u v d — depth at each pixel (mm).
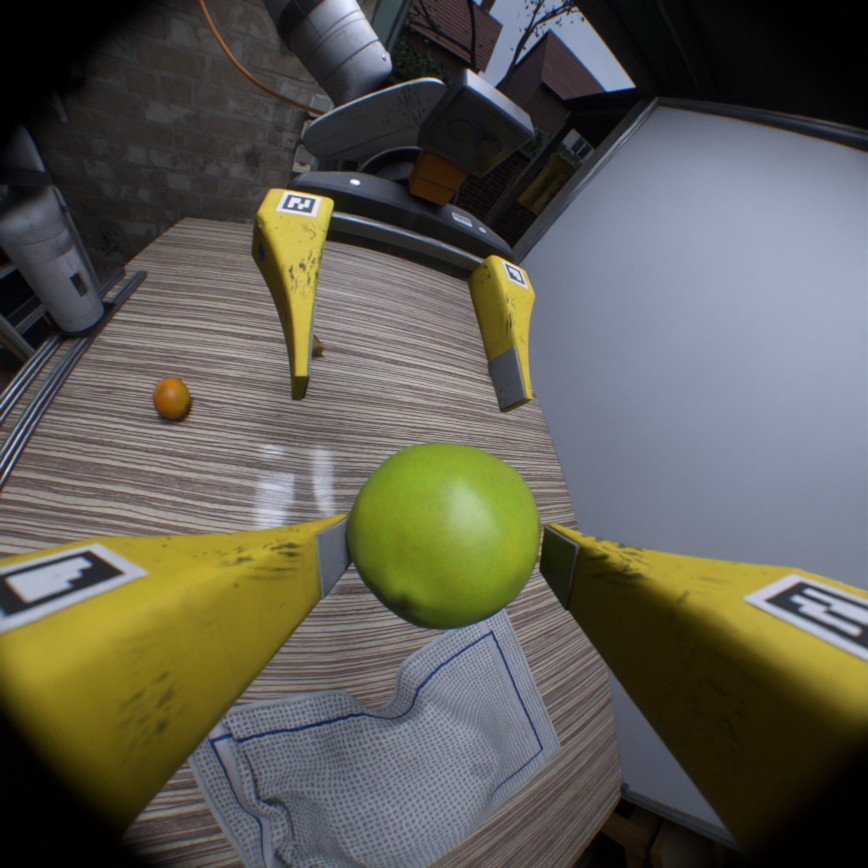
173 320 362
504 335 142
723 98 257
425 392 620
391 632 342
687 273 425
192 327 384
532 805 218
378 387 561
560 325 778
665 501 468
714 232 346
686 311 440
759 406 308
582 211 684
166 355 333
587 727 354
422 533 67
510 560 69
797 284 222
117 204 391
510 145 87
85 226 375
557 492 680
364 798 133
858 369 154
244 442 368
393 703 269
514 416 740
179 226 451
